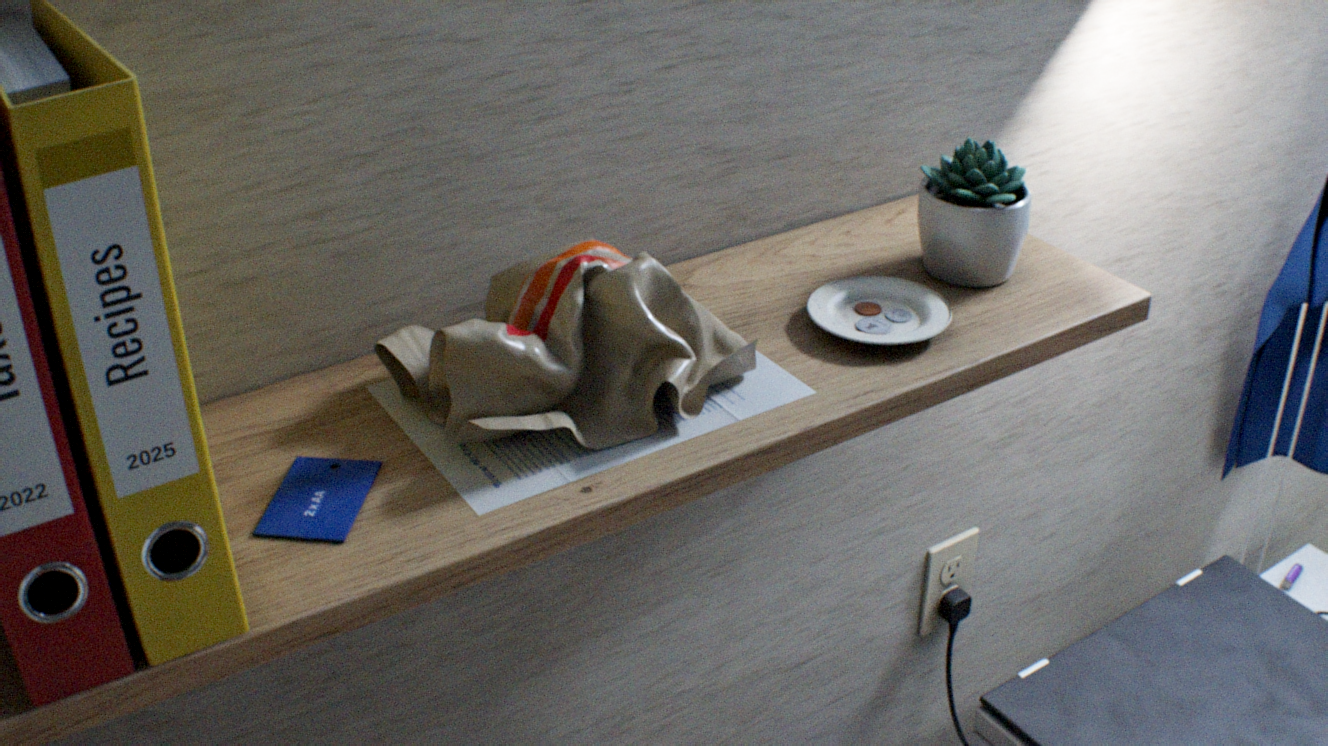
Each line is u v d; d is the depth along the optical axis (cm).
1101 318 96.1
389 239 90.0
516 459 81.1
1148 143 130.6
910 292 96.6
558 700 117.9
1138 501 158.7
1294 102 142.8
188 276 83.1
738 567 123.3
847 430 85.8
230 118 80.3
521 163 93.1
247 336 87.2
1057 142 122.8
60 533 59.6
